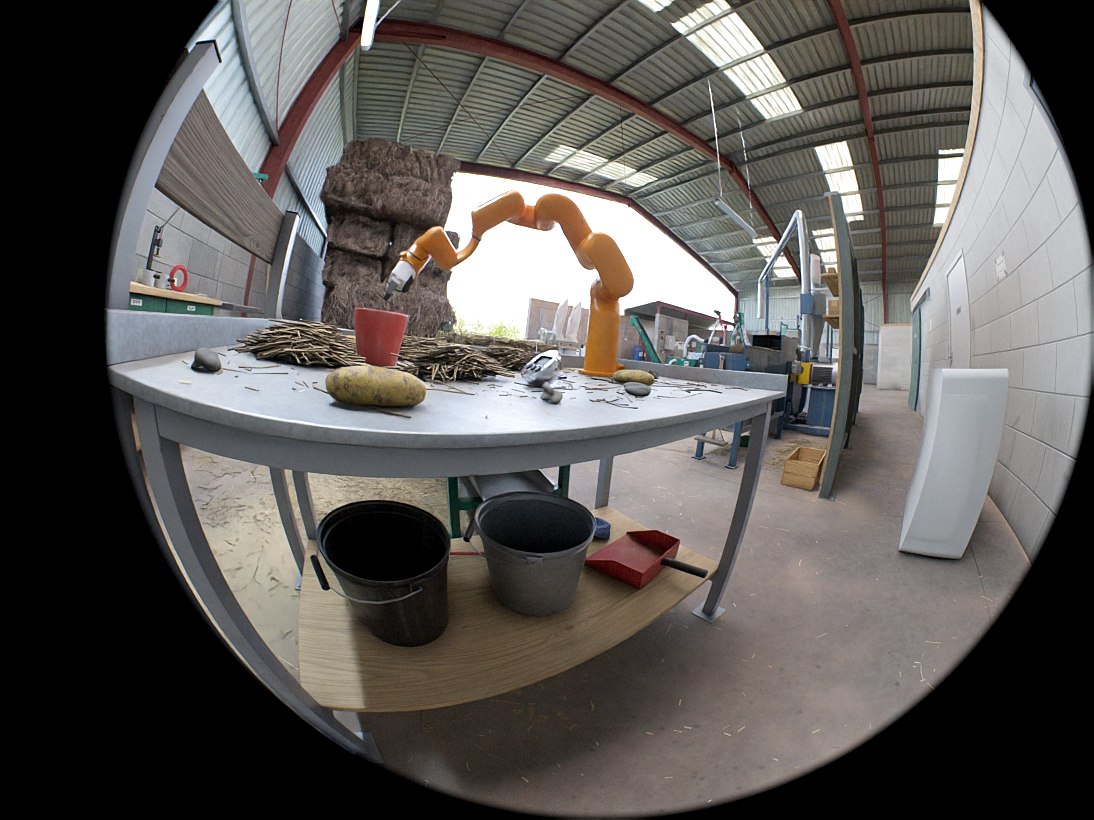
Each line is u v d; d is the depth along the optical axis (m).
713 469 2.109
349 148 3.381
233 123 0.779
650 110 5.991
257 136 1.270
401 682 0.166
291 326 0.283
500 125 6.425
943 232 1.923
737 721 0.186
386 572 0.429
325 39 1.491
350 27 1.845
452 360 0.452
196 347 0.130
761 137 6.989
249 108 0.919
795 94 4.768
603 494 1.117
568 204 0.845
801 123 5.840
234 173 0.188
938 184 4.682
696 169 9.331
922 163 4.637
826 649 0.324
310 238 4.233
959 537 0.352
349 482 1.072
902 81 2.753
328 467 0.156
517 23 3.263
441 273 4.747
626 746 0.163
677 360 9.904
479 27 3.168
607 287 0.824
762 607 0.620
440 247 0.794
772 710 0.185
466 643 0.333
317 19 1.060
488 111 5.776
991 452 0.366
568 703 0.299
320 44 1.464
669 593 0.583
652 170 9.846
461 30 3.026
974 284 1.237
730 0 2.629
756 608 0.623
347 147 3.313
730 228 12.573
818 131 5.876
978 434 0.452
